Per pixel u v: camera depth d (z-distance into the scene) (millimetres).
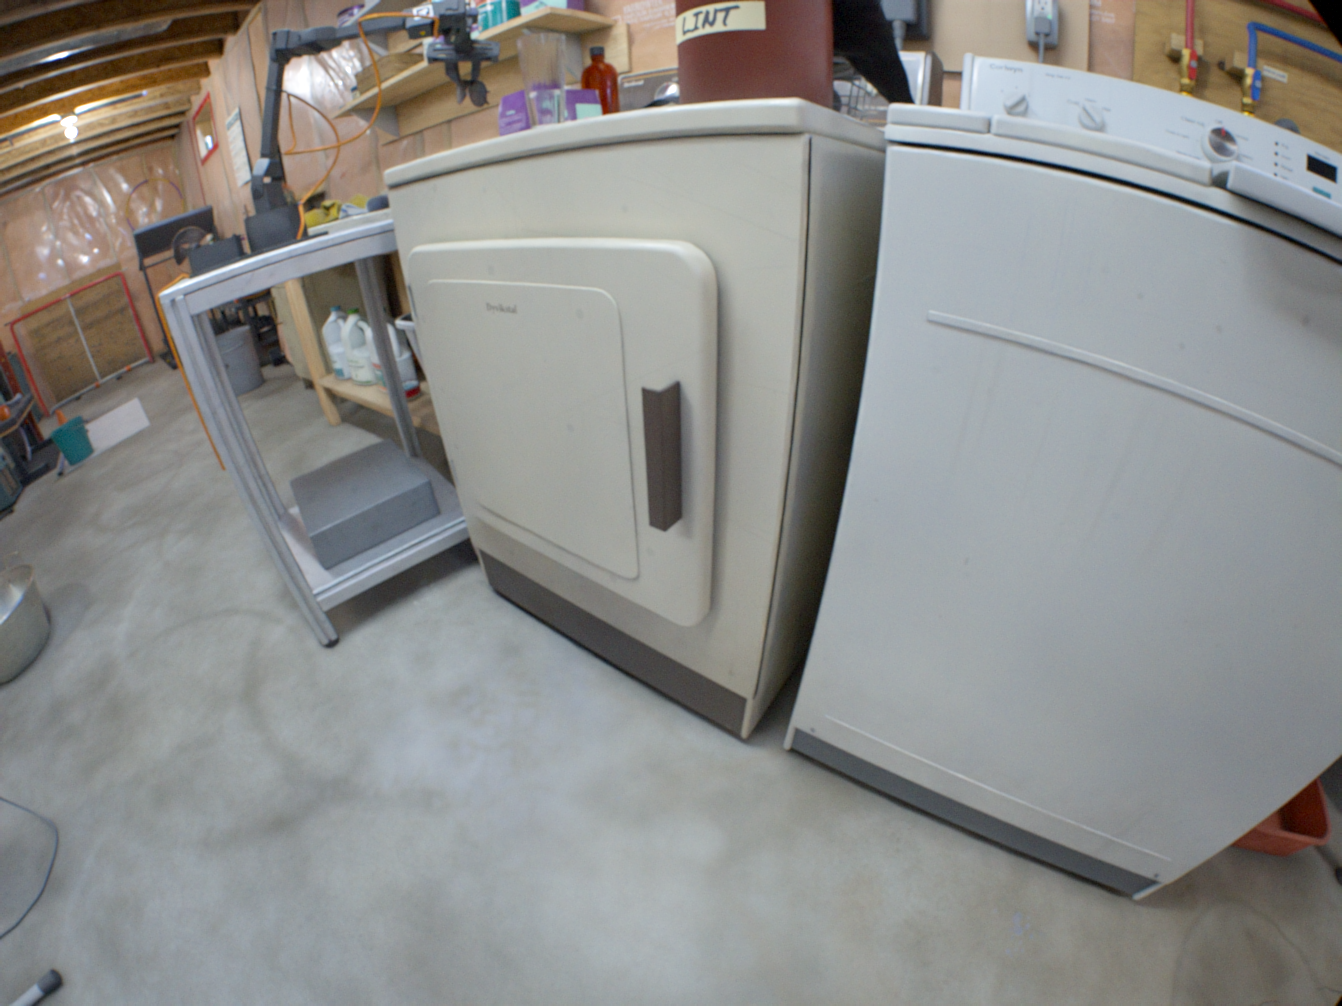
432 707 970
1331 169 263
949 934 567
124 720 884
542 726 934
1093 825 499
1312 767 262
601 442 640
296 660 1064
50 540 1557
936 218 341
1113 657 406
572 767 864
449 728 931
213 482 1812
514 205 571
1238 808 342
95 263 3644
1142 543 346
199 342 680
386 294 2224
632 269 484
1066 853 562
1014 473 403
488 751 891
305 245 731
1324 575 227
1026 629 462
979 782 597
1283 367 209
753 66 356
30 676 950
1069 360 329
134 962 475
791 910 640
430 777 845
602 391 594
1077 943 497
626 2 1006
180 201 4182
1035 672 475
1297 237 163
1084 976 453
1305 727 265
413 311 825
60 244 3230
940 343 392
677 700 969
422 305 738
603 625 958
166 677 1002
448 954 598
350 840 736
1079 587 405
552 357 616
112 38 1359
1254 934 370
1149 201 231
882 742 676
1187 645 345
